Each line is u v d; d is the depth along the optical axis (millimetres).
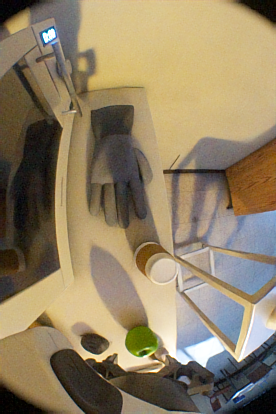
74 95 178
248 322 235
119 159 263
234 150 817
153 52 213
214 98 380
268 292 244
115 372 57
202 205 1263
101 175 262
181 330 1029
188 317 1064
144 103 333
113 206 261
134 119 319
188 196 1264
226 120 506
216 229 1238
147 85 344
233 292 351
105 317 237
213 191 1299
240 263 1202
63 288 180
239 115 448
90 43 160
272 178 665
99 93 330
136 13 84
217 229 1239
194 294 1114
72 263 252
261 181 782
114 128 282
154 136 314
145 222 279
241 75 229
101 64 240
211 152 870
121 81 318
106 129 284
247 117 447
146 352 169
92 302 241
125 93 336
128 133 289
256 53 112
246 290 1152
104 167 262
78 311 233
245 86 271
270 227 1319
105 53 204
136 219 279
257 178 822
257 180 825
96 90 339
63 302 233
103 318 236
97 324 231
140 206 266
